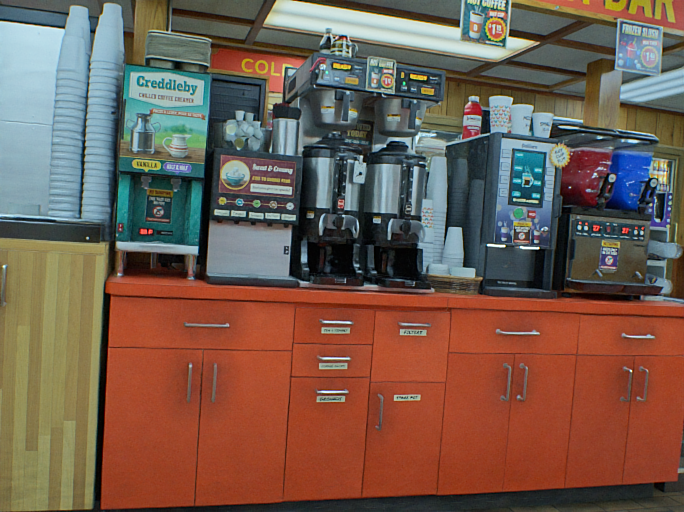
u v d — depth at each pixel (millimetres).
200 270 2695
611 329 2663
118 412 2159
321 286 2388
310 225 2458
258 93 2987
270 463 2309
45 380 2092
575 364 2631
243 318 2254
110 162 2401
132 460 2180
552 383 2602
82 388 2124
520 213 2639
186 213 2418
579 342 2625
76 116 2354
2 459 2069
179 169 2281
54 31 2585
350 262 2544
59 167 2345
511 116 2732
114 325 2140
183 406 2216
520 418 2572
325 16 2913
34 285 2067
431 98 2508
